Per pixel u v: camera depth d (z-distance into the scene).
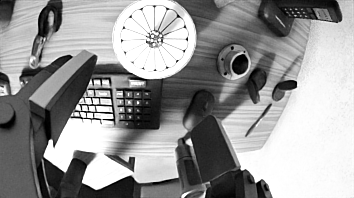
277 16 0.209
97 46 0.229
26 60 0.200
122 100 0.268
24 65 0.203
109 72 0.250
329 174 0.168
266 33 0.256
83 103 0.258
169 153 0.389
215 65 0.281
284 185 0.322
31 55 0.199
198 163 0.071
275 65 0.299
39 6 0.155
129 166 0.590
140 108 0.282
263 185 0.052
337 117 0.186
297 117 0.339
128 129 0.328
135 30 0.159
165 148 0.376
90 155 0.501
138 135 0.341
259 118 0.373
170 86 0.290
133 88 0.264
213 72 0.288
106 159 0.521
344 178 0.111
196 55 0.266
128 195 1.910
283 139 0.386
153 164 0.828
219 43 0.259
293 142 0.339
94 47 0.229
